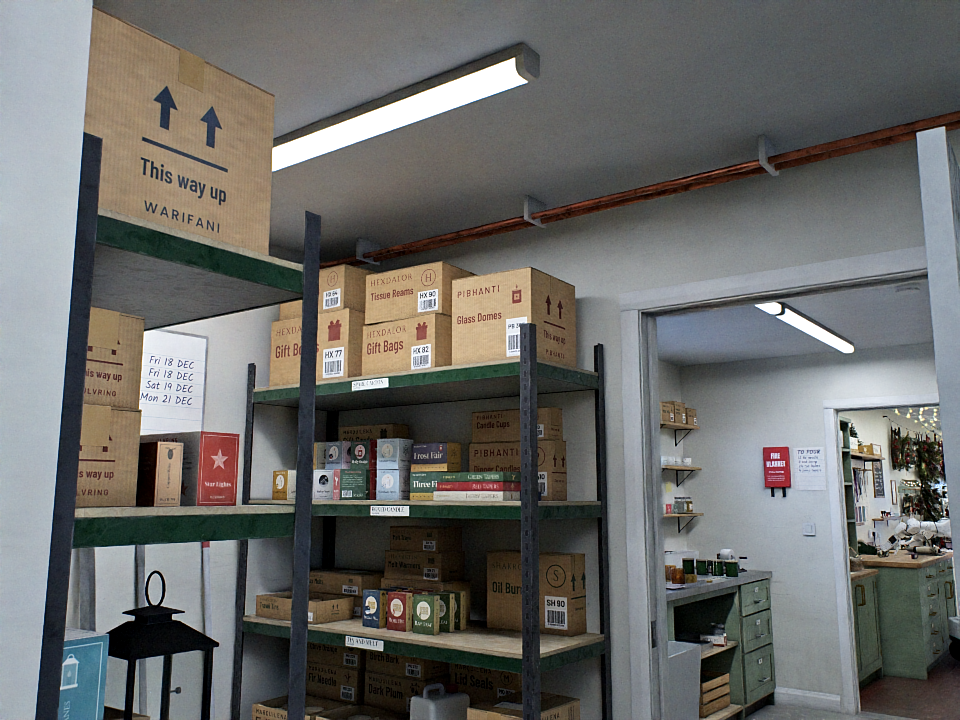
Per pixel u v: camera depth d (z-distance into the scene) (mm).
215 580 3064
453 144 2446
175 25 1835
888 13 1791
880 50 1938
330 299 3109
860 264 2361
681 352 5993
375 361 2947
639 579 2638
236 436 1412
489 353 2639
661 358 6256
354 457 3119
